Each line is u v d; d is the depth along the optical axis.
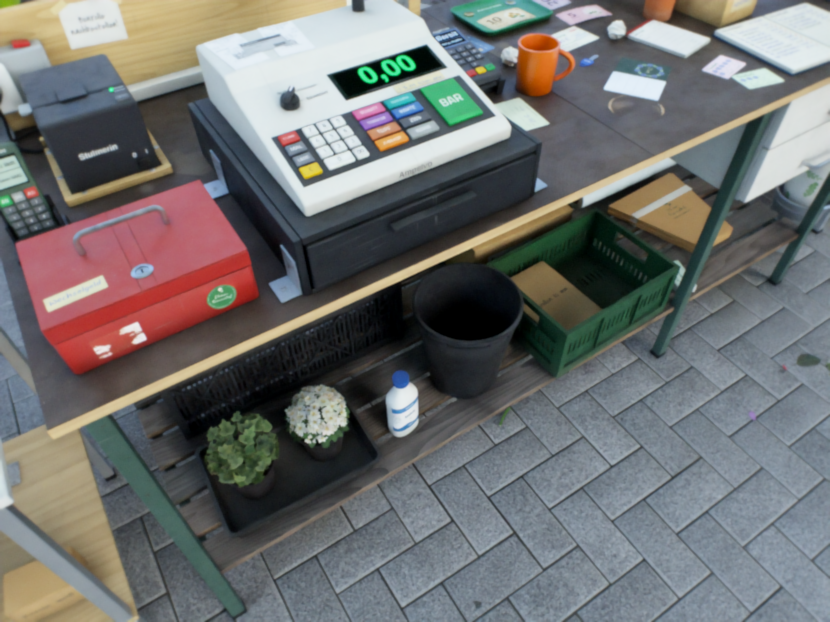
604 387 1.815
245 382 1.456
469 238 0.934
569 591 1.433
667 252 1.877
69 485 1.333
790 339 1.924
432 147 0.872
